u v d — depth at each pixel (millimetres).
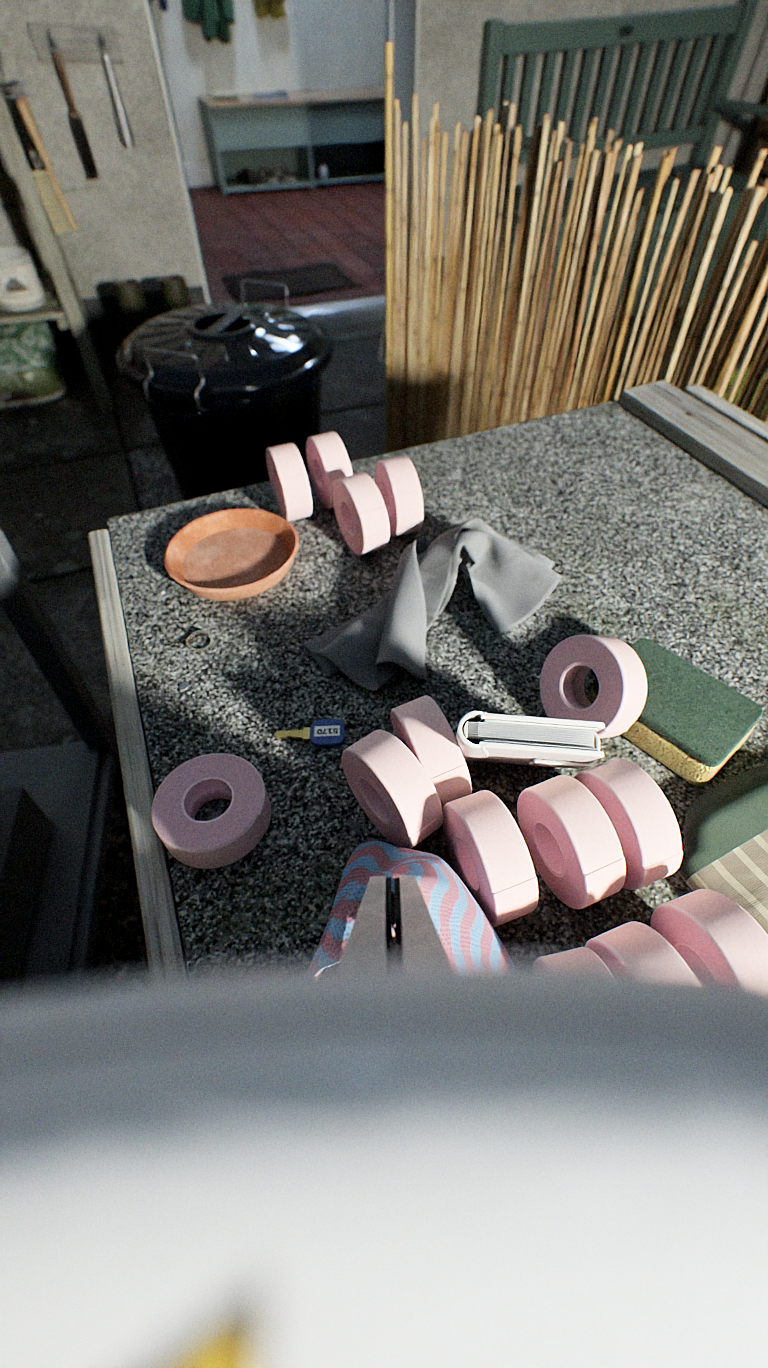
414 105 1096
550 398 1178
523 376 1208
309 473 673
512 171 1037
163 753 439
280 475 564
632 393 738
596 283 1003
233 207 4202
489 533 519
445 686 472
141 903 367
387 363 1446
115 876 1095
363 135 4442
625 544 579
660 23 2452
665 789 409
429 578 526
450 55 2316
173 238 2368
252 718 457
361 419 2220
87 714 949
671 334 2740
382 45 4458
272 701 467
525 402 1233
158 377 1287
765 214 2623
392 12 2349
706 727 402
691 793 407
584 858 315
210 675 486
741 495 625
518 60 2404
